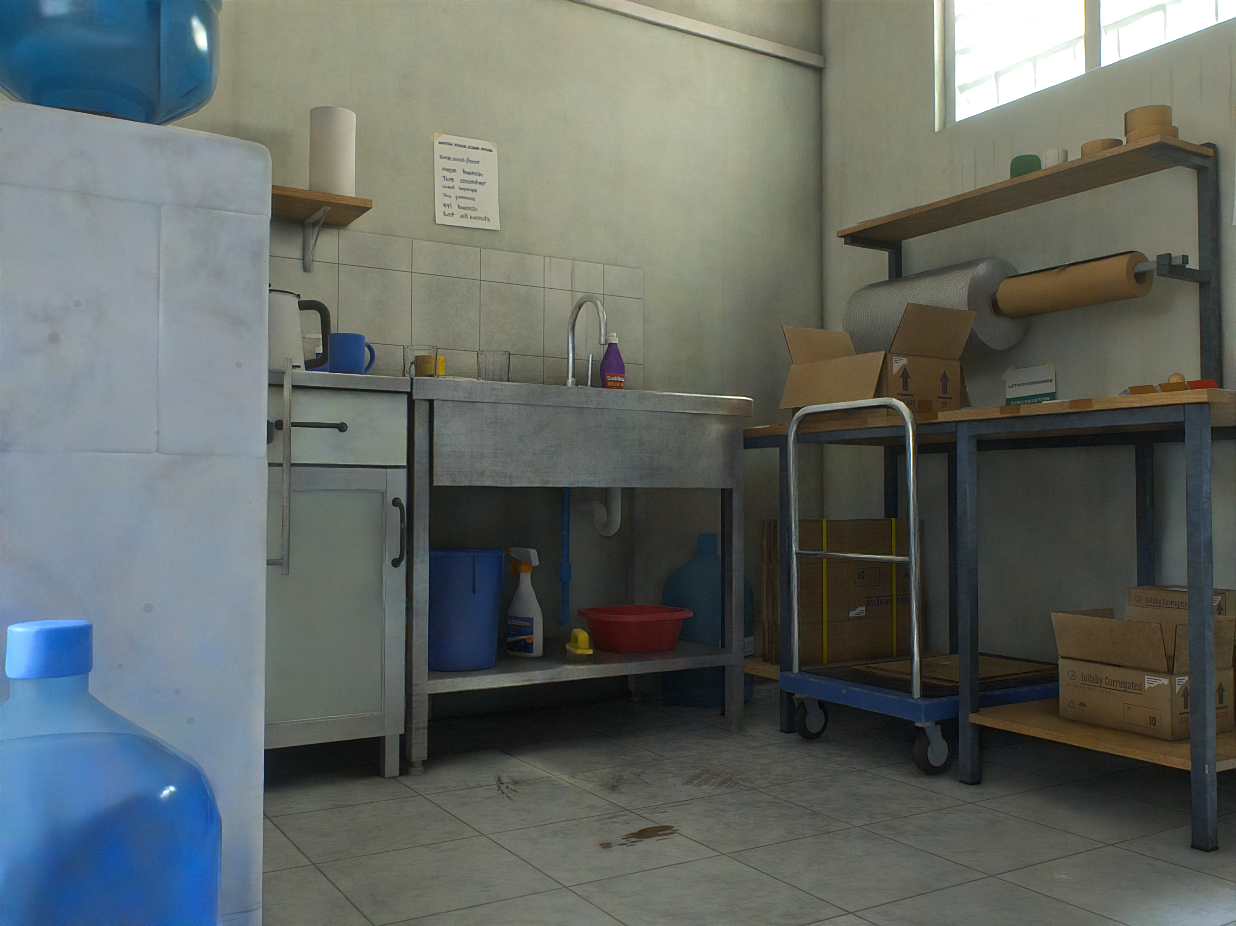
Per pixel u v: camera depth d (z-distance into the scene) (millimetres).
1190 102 2601
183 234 1129
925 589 3278
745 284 3524
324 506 2238
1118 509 2741
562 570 3088
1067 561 2863
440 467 2360
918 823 1990
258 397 1163
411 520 2354
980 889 1653
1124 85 2750
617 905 1584
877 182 3485
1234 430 2425
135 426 1099
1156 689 2032
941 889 1653
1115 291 2524
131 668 1091
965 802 2129
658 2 3378
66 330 1069
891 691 2418
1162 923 1522
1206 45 2571
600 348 3224
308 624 2214
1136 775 2341
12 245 1047
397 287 2903
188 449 1125
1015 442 2925
